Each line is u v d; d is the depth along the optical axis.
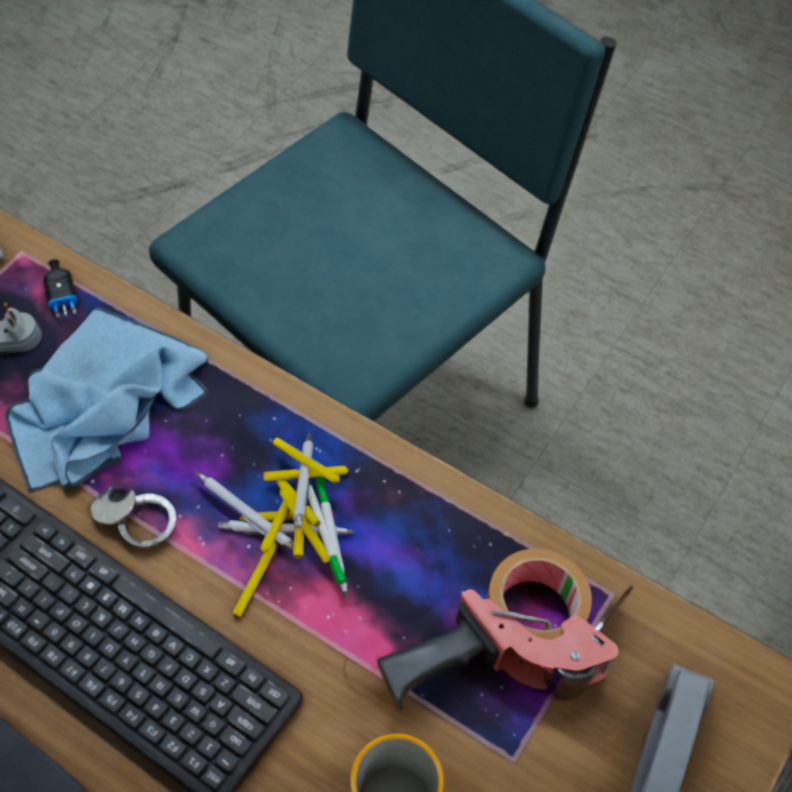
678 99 2.664
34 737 1.156
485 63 1.644
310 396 1.365
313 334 1.721
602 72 1.561
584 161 2.561
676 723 1.116
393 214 1.841
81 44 2.720
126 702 1.156
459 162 2.553
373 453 1.328
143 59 2.698
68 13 2.773
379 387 1.677
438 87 1.737
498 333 2.321
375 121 2.611
